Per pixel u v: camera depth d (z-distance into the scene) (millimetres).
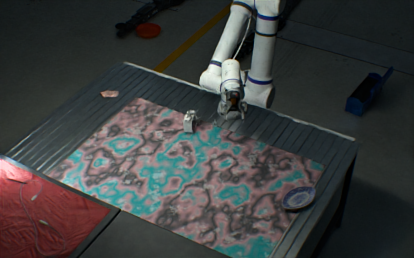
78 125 3655
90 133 3590
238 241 2895
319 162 3362
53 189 2838
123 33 5996
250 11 3259
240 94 3014
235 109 2941
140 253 2521
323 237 3589
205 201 3120
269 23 3271
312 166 3334
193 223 2995
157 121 3680
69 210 2725
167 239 2585
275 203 3103
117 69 4171
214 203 3108
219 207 3084
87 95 3916
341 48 5842
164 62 5641
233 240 2901
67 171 3313
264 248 2857
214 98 3876
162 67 5569
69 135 3575
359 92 5102
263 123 3658
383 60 5661
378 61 5645
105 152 3445
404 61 5649
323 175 3291
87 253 2520
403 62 5634
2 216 2690
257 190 3183
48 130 3616
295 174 3282
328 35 6055
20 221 2666
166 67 5568
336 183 3220
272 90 3521
